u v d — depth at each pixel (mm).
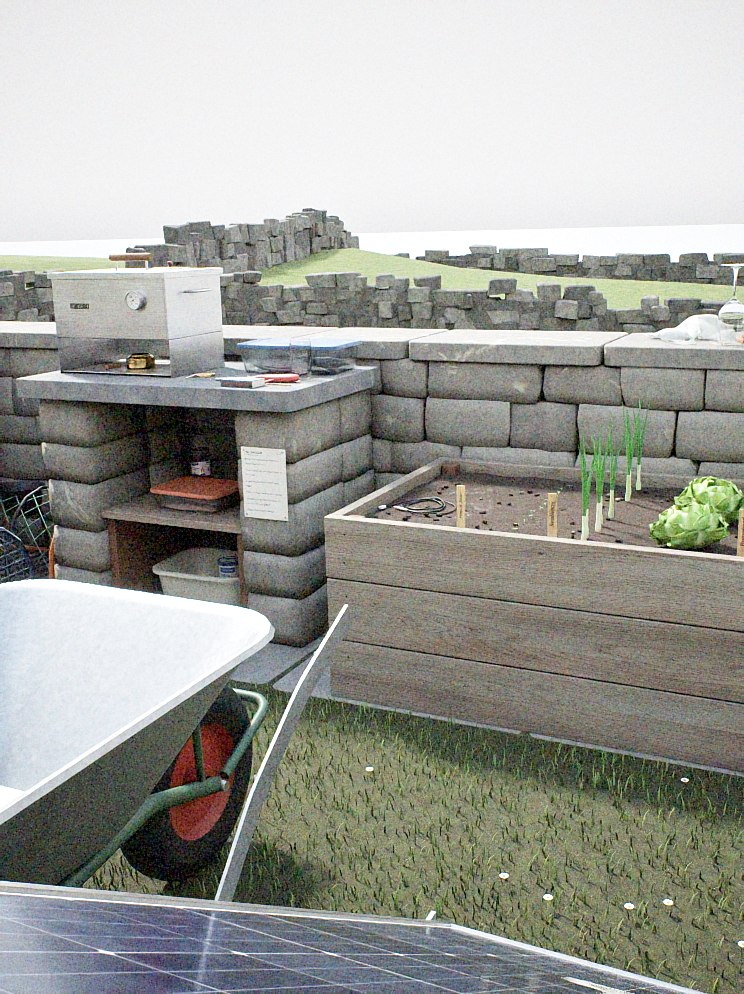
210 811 2094
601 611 2440
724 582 2302
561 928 1872
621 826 2183
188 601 1838
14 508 3814
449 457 3394
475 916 1910
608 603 2429
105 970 547
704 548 2492
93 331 3330
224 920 925
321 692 2850
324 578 3249
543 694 2552
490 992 878
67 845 1416
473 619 2589
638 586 2389
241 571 3238
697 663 2369
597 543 2425
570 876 2020
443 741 2534
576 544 2431
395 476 3495
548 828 2183
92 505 3391
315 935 990
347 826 2209
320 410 3137
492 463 3282
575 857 2081
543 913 1914
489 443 3324
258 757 2510
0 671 1858
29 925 632
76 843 1440
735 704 2352
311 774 2425
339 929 1114
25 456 4187
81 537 3442
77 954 574
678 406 3047
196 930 807
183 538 3763
